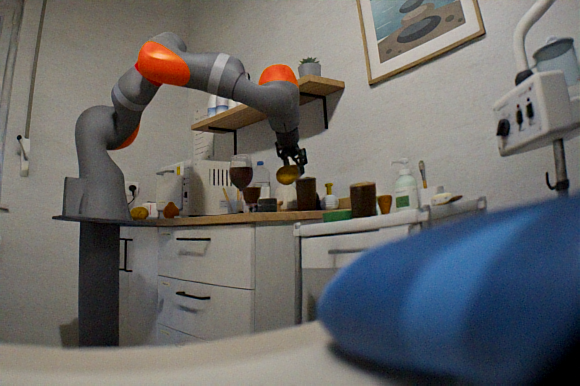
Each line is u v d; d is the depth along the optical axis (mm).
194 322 1409
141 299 1793
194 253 1539
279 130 1423
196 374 238
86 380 210
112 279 1431
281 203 1635
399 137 1493
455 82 1340
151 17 3056
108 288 1404
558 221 126
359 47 1784
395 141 1504
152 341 1614
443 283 166
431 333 150
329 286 290
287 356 272
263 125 2213
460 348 124
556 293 91
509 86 1147
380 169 1527
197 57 1457
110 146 1683
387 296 201
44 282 2041
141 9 3042
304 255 1156
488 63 1238
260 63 2362
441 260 187
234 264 1326
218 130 2412
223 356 286
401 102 1528
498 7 1242
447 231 229
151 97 1607
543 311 91
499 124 776
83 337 1308
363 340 211
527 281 110
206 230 1515
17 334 1828
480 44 1282
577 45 952
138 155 2626
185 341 1418
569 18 992
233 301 1270
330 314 258
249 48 2482
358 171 1617
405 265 211
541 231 130
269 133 2157
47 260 2105
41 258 2095
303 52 2087
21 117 2369
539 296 98
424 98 1440
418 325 163
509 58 1169
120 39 2876
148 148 2676
